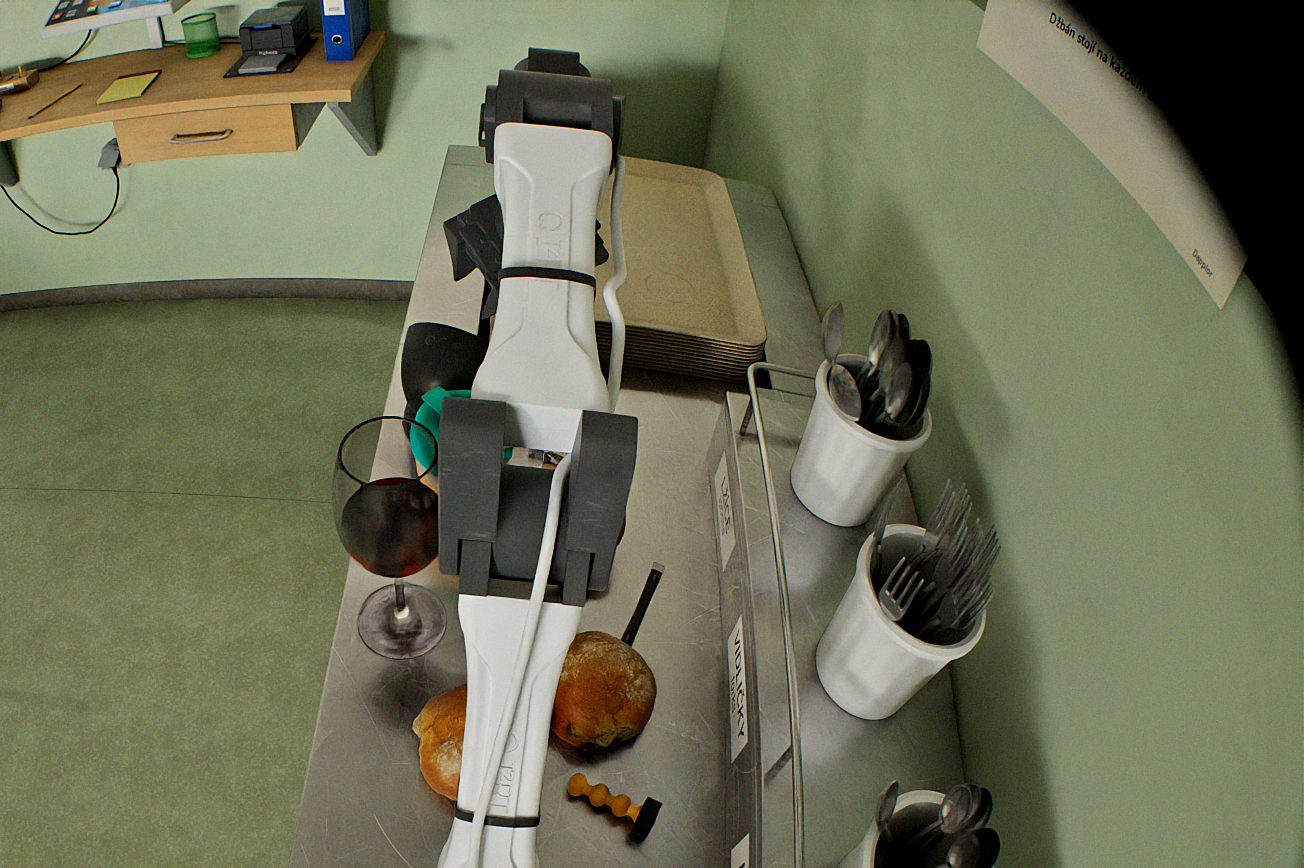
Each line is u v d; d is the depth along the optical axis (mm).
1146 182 297
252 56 1448
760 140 1229
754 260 1067
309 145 1861
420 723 705
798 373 741
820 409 644
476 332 984
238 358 2202
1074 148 371
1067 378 448
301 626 1785
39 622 1823
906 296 727
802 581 686
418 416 752
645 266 996
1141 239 323
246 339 2240
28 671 1763
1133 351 360
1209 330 275
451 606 798
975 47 467
